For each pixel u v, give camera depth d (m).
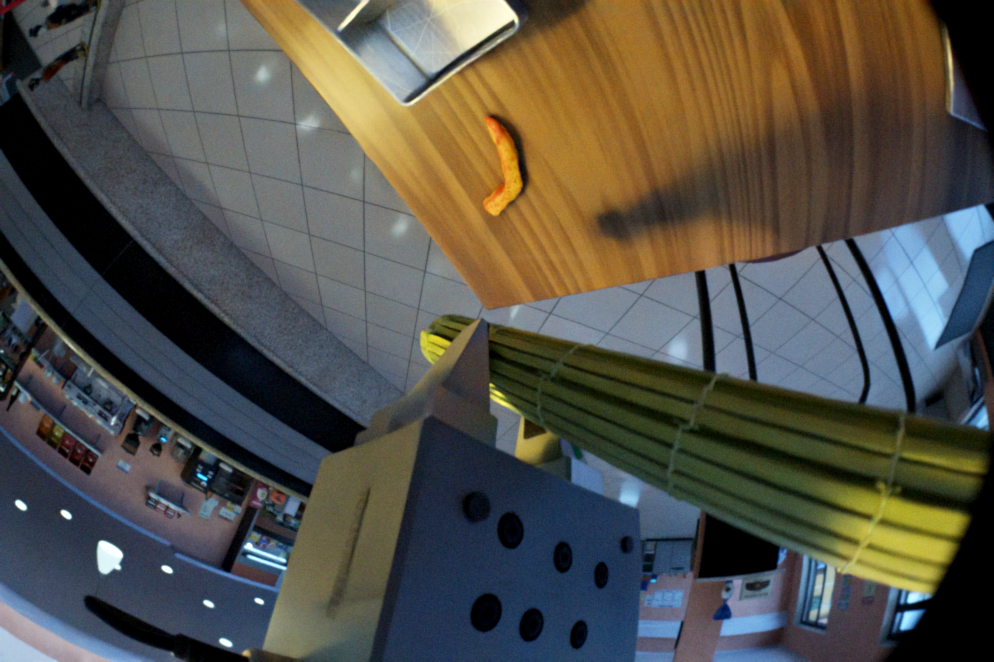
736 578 1.658
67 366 2.438
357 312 2.120
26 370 2.006
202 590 2.142
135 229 1.486
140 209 1.531
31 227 1.004
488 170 0.214
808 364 1.211
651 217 0.197
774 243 0.168
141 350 1.463
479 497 0.063
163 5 0.842
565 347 0.105
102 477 2.444
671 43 0.118
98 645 0.556
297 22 0.164
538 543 0.067
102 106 1.307
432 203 0.247
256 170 1.469
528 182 0.211
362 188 1.390
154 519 2.757
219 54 1.025
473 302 1.721
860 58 0.054
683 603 4.803
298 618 0.056
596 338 1.638
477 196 0.231
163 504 2.822
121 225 1.457
